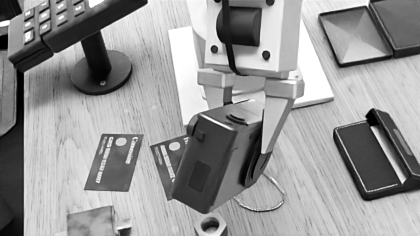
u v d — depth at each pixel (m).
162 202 0.662
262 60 0.417
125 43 0.863
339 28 0.826
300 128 0.713
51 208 0.675
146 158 0.709
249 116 0.435
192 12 0.754
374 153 0.659
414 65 0.763
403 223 0.609
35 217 0.669
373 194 0.626
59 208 0.673
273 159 0.686
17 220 1.863
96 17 0.712
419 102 0.719
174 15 0.895
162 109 0.762
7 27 2.576
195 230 0.617
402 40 0.777
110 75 0.807
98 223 0.616
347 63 0.770
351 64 0.772
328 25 0.833
